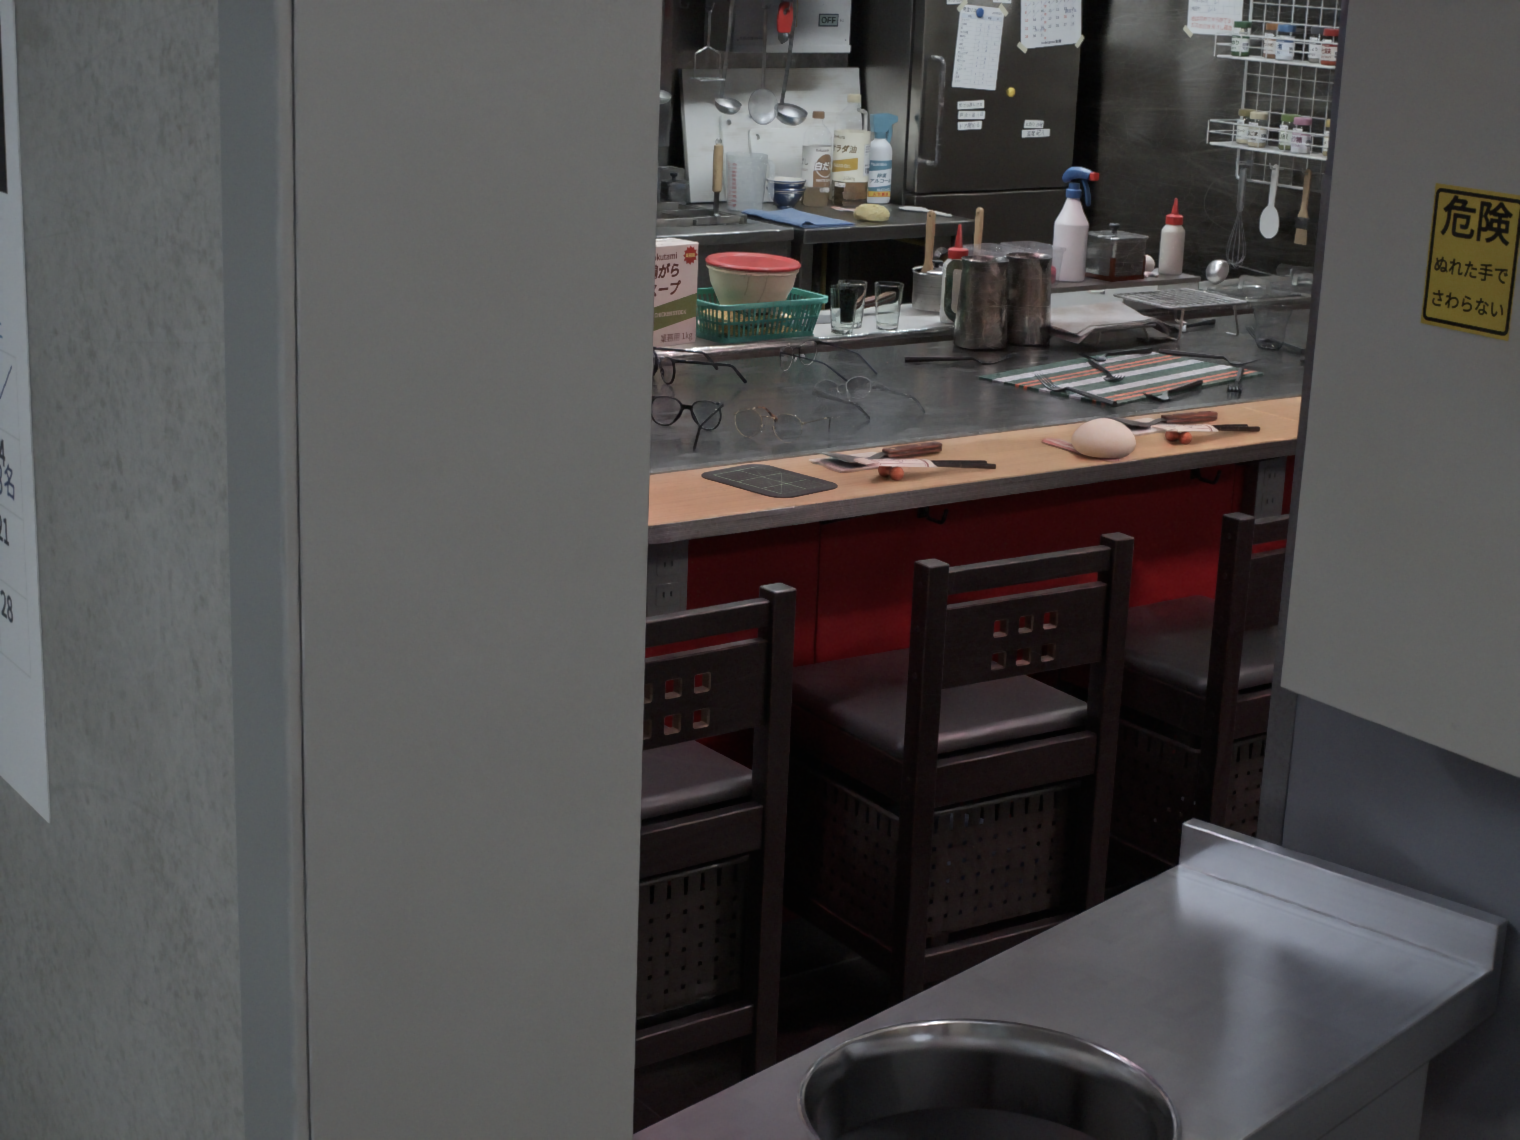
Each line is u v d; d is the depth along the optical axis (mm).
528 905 784
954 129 6832
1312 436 1948
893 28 6793
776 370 4243
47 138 848
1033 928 3465
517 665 759
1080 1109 1858
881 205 6768
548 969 796
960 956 3396
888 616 3718
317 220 681
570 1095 814
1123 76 6974
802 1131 1709
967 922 3447
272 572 709
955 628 3237
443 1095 783
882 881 3381
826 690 3484
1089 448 3608
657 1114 3339
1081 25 7013
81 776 907
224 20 688
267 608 715
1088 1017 1902
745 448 3619
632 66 729
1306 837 2201
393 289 700
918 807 3270
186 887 824
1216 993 1952
